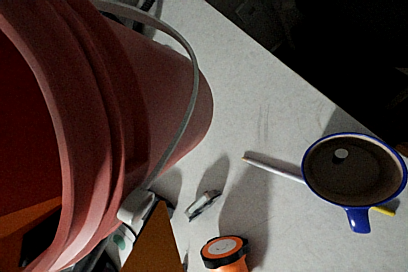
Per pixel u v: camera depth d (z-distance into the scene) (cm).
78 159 7.7
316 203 32.7
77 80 7.7
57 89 6.6
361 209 22.3
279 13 70.3
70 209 7.5
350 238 30.7
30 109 21.6
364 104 90.9
